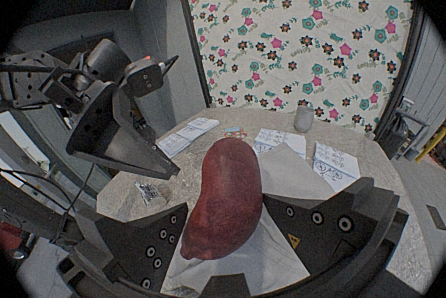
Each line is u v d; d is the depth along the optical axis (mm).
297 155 280
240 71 524
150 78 96
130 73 69
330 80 284
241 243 66
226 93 685
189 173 320
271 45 333
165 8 307
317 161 251
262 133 387
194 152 397
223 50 466
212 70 604
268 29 274
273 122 477
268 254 123
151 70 86
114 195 275
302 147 295
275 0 138
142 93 107
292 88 435
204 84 683
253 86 552
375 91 141
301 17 155
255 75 498
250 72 499
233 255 138
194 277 102
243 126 487
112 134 53
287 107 522
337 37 130
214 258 62
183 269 118
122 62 66
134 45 642
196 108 1065
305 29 190
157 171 69
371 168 161
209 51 505
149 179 323
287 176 245
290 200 58
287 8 149
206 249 60
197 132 494
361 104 229
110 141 52
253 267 114
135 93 101
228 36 385
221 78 619
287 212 54
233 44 414
